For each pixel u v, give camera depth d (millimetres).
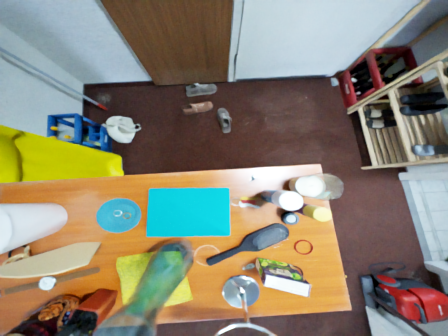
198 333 999
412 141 890
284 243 338
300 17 801
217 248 336
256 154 1191
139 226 343
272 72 1196
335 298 321
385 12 802
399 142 1109
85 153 873
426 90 942
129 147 1198
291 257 334
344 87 1237
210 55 993
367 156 1191
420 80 977
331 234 342
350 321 1012
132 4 693
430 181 1161
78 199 353
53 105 975
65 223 342
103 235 340
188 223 275
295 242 339
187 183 359
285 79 1283
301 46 977
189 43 900
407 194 1145
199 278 327
